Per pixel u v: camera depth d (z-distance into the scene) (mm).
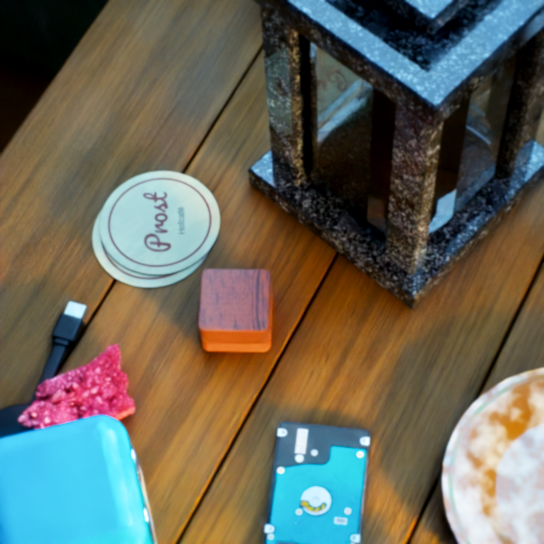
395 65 853
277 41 959
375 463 1035
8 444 876
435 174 963
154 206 1144
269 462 1039
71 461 868
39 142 1182
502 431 1030
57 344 1084
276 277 1112
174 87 1203
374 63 855
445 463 1014
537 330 1081
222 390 1068
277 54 974
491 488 1013
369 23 869
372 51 859
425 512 1016
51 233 1139
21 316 1104
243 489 1030
